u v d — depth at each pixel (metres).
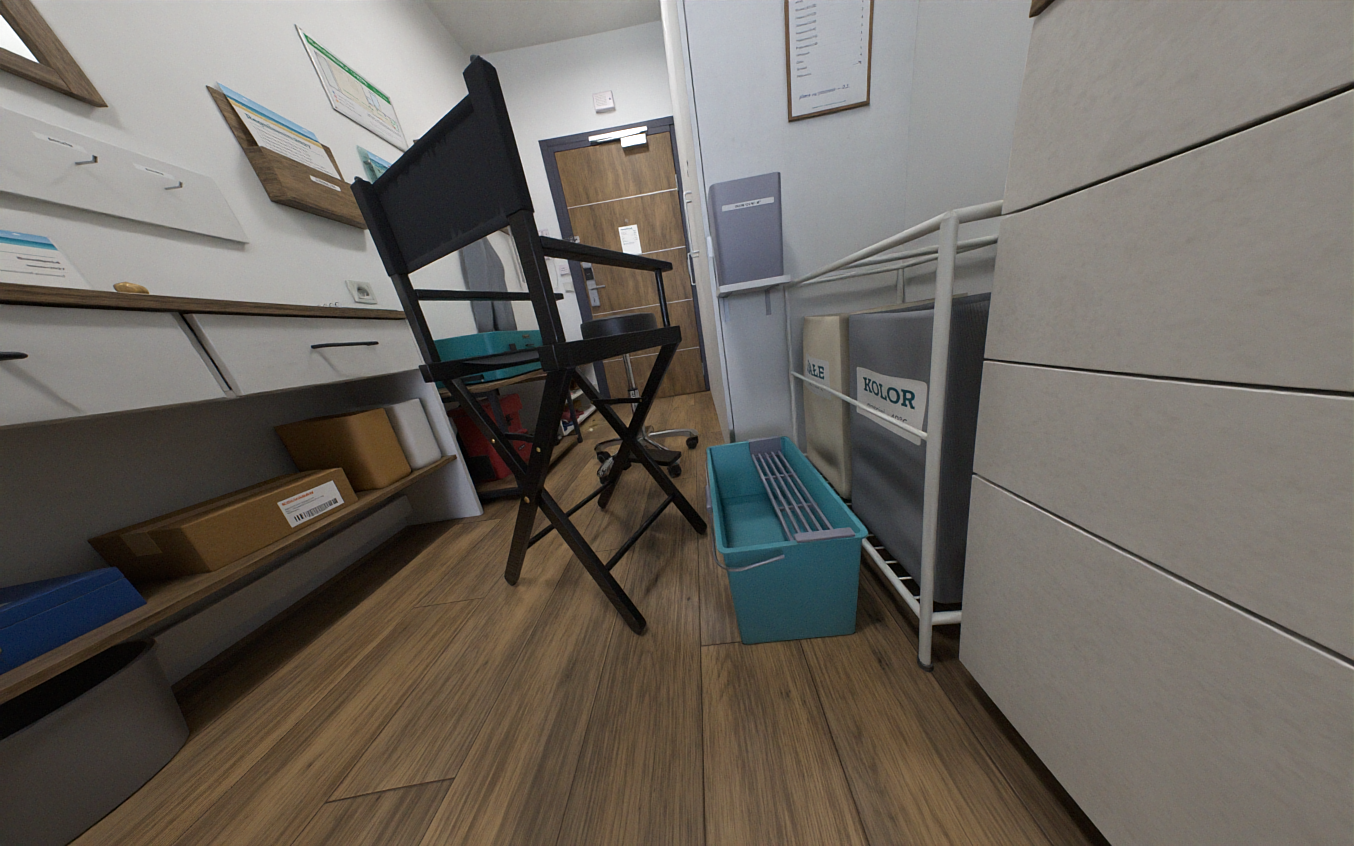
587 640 0.663
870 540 0.809
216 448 0.835
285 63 1.161
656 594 0.747
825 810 0.403
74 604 0.552
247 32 1.086
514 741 0.520
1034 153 0.290
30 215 0.713
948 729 0.457
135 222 0.810
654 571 0.818
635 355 2.750
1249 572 0.217
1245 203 0.199
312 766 0.549
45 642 0.534
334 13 1.368
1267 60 0.192
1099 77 0.249
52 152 0.739
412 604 0.850
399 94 1.592
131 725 0.574
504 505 1.306
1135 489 0.256
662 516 1.051
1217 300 0.210
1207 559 0.231
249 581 0.878
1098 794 0.332
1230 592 0.225
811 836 0.387
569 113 2.296
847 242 0.953
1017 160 0.303
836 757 0.444
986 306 0.406
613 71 2.231
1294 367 0.192
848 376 0.734
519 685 0.600
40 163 0.726
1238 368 0.206
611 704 0.544
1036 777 0.412
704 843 0.394
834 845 0.380
